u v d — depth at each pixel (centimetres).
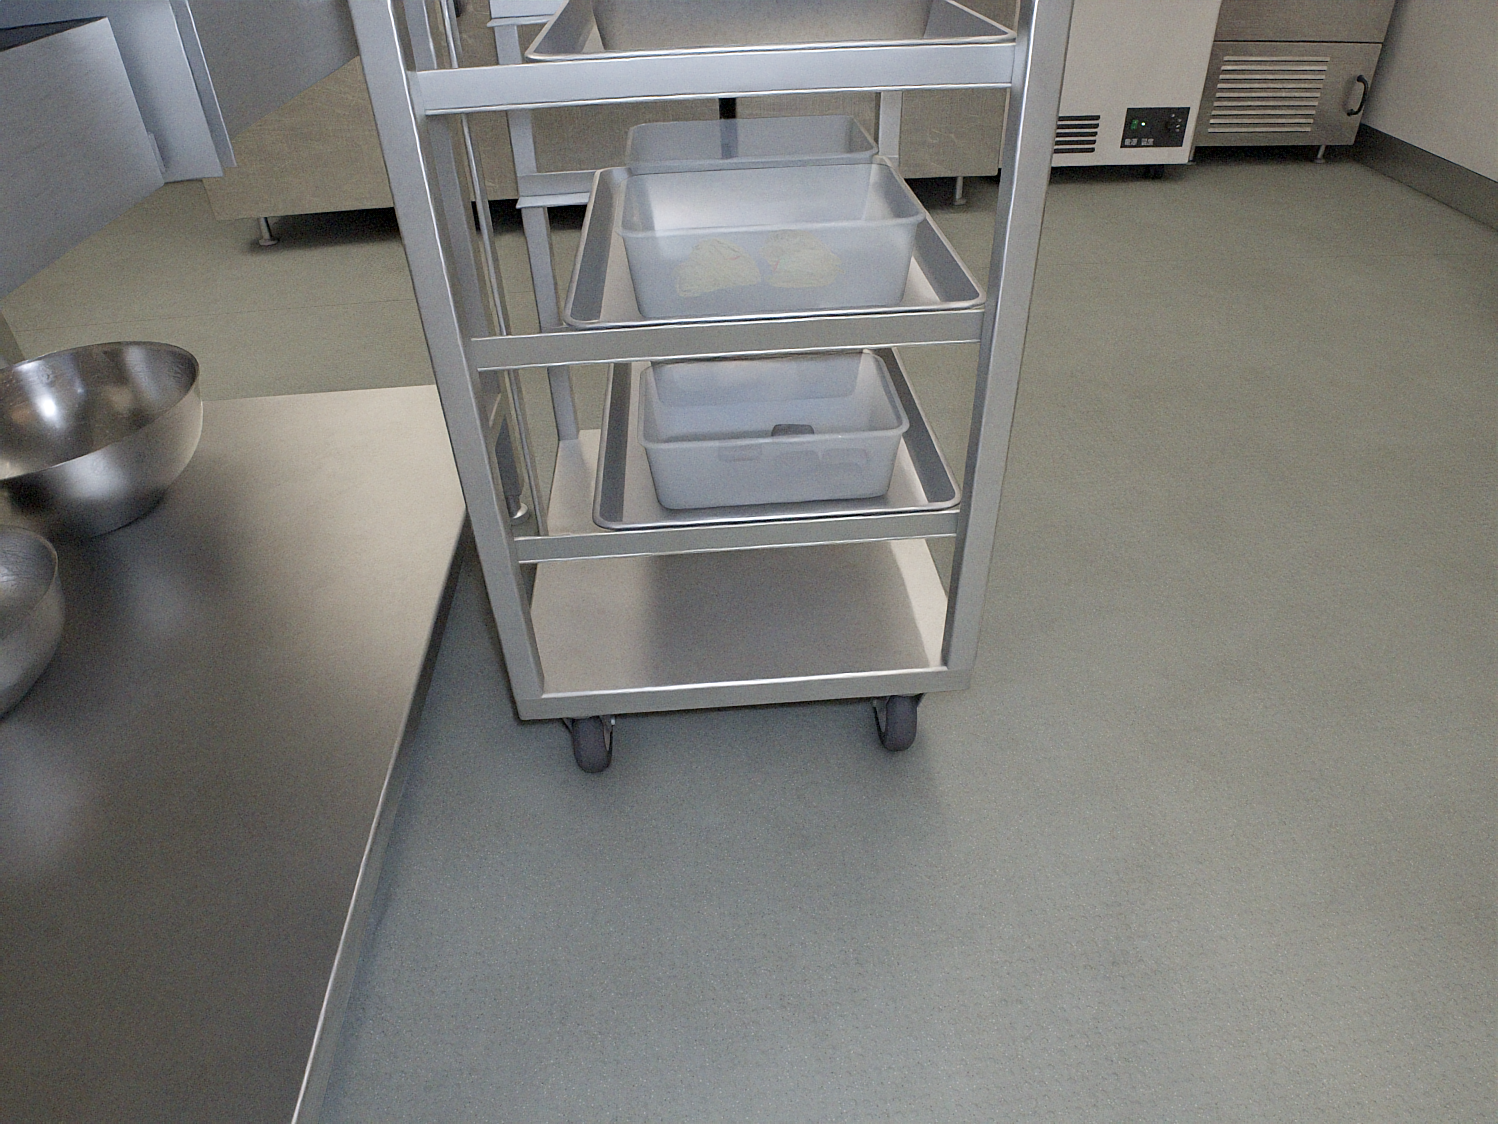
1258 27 235.8
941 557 121.2
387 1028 74.3
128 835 65.6
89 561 92.3
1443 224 220.9
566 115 207.9
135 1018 54.7
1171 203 234.1
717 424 91.6
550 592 92.2
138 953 58.2
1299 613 110.4
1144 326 175.4
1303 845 85.0
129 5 50.6
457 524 95.3
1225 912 80.1
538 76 54.2
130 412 107.0
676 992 76.4
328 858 63.9
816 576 93.0
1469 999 72.4
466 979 77.6
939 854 86.1
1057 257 204.9
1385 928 77.9
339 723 73.9
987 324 64.2
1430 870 82.1
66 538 92.4
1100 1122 67.0
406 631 82.5
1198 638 107.6
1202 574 116.8
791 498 81.1
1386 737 94.7
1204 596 113.5
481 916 82.3
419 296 59.2
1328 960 76.0
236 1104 50.8
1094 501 130.2
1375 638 106.5
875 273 76.4
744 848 87.3
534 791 93.3
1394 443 140.4
